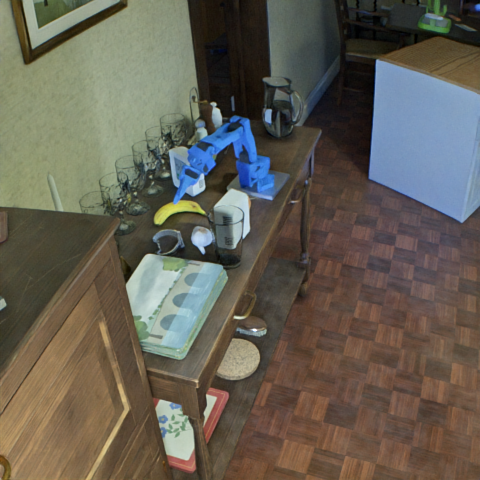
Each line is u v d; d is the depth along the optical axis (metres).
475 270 2.465
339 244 2.658
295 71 3.096
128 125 1.597
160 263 1.402
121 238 1.538
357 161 3.140
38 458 0.858
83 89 1.329
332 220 2.783
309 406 2.107
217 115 1.850
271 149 1.768
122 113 1.544
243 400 1.947
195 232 1.393
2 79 1.049
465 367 2.127
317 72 3.573
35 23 1.054
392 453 1.942
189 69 1.856
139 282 1.367
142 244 1.508
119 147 1.590
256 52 2.630
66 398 0.895
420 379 2.119
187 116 1.959
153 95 1.678
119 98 1.501
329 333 2.313
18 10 0.977
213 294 1.325
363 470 1.919
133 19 1.418
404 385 2.111
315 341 2.295
